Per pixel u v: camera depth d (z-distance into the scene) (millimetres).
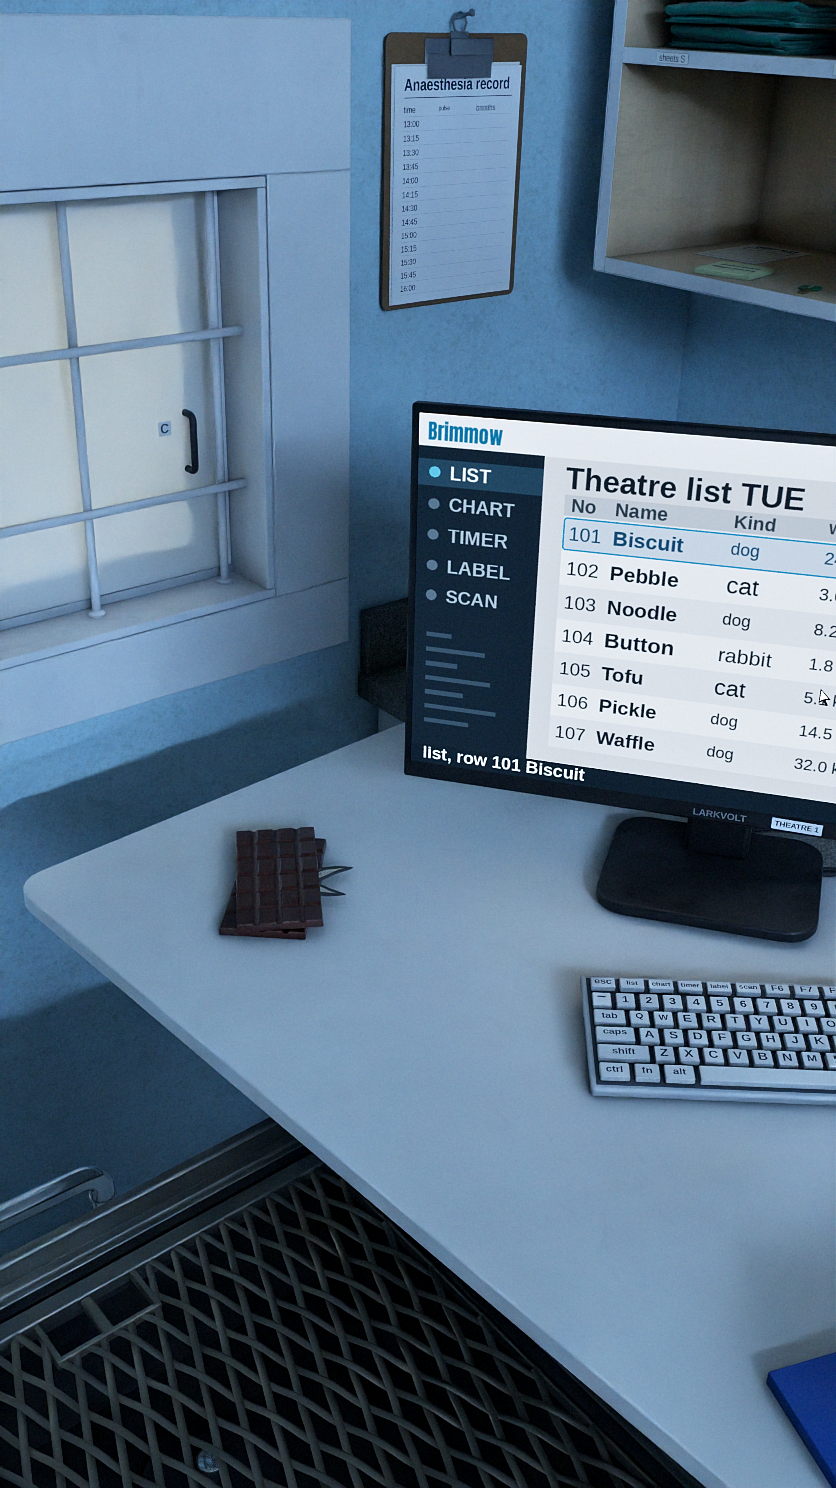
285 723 1969
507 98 1783
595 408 2125
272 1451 979
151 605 1781
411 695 1342
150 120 1489
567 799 1338
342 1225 1158
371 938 1234
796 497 1165
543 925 1258
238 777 1952
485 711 1325
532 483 1226
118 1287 1112
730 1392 842
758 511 1178
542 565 1252
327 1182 1241
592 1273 917
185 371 1732
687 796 1298
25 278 1558
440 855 1355
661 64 1703
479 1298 1097
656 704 1272
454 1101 1056
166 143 1510
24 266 1552
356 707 2046
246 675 1890
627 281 2063
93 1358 1151
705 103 1867
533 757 1329
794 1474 796
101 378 1664
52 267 1573
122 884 1297
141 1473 1133
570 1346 867
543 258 1941
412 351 1857
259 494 1785
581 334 2045
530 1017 1145
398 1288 1192
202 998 1155
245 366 1726
